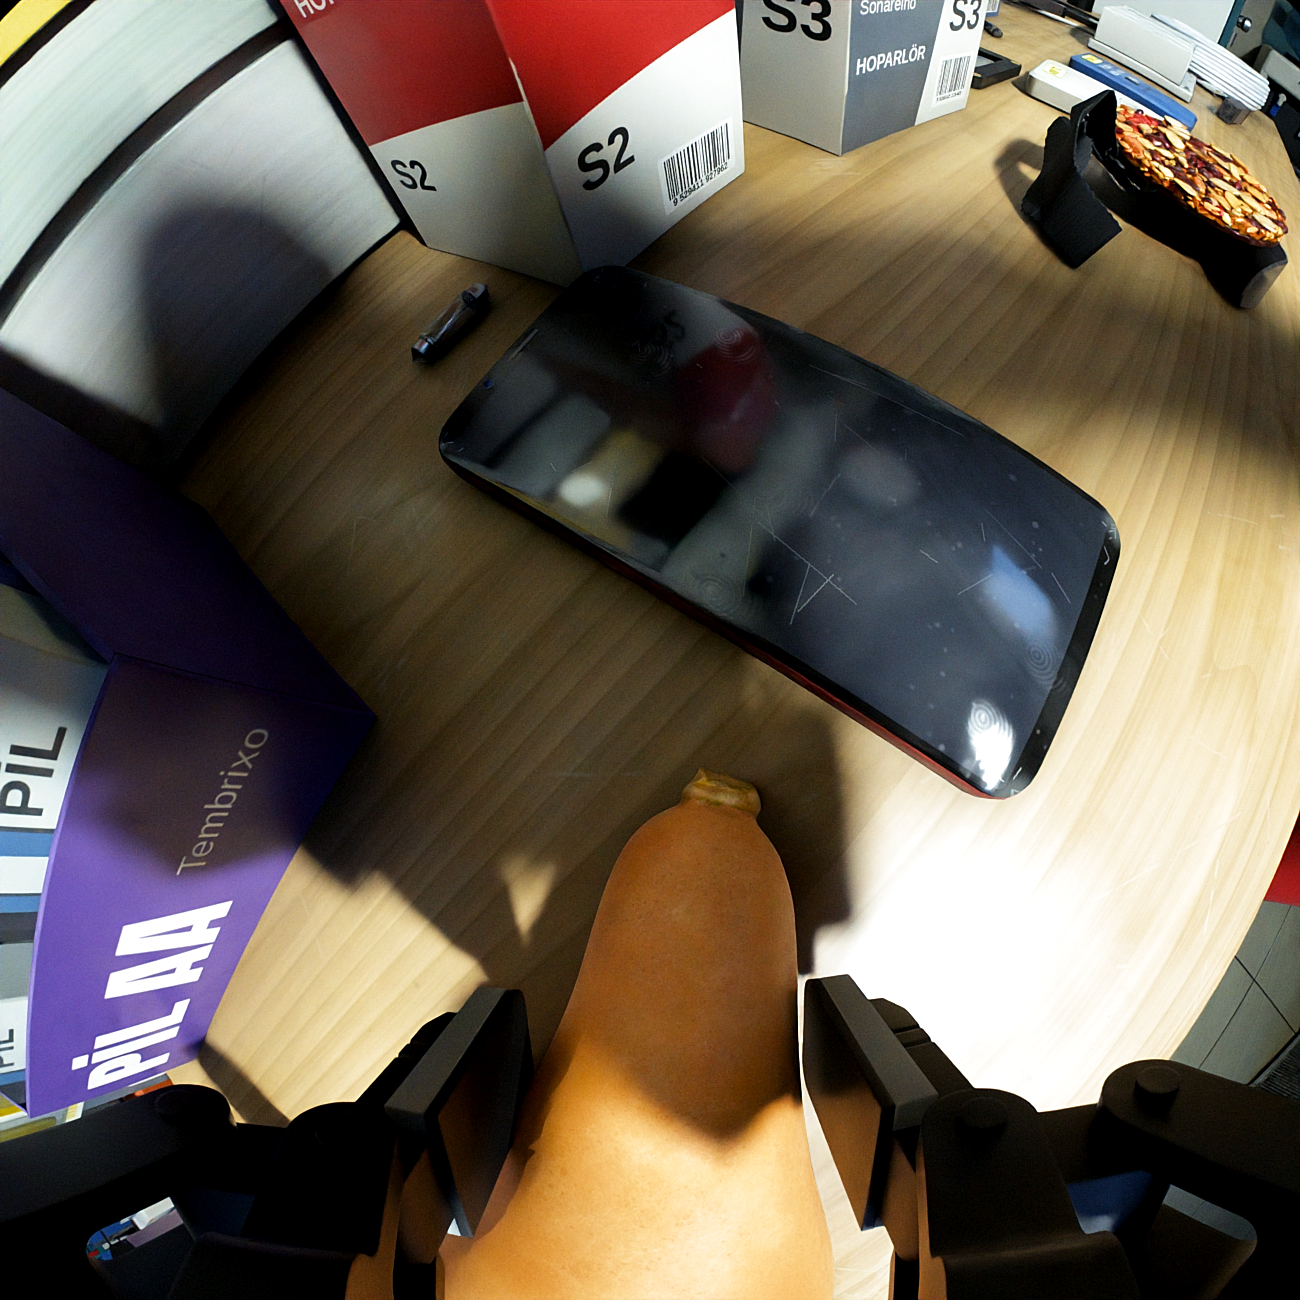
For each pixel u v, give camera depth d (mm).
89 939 58
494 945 101
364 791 113
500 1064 61
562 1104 57
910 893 92
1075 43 173
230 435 151
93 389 103
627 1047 59
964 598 93
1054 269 118
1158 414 103
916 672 92
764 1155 50
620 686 110
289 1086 98
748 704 105
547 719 110
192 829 77
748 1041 59
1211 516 95
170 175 79
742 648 105
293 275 141
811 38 100
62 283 72
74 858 52
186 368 130
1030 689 88
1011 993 83
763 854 77
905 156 138
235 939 103
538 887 103
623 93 88
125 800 60
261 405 151
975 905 89
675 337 115
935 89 127
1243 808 79
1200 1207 424
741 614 99
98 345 96
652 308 118
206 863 84
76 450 83
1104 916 82
